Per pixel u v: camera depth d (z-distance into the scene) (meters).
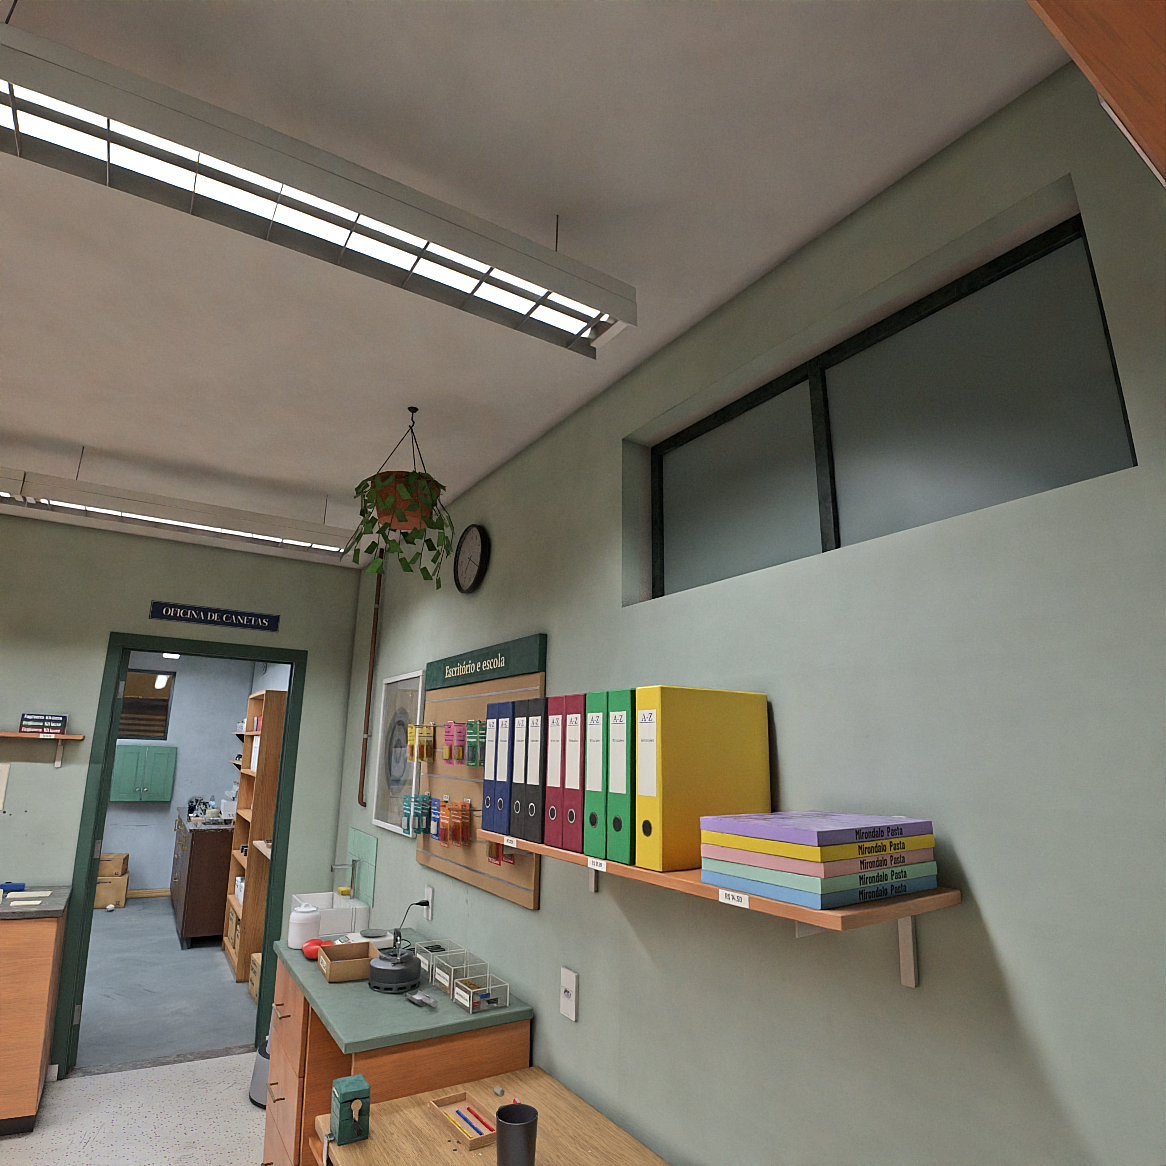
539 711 1.564
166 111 0.935
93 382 2.081
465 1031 1.788
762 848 0.975
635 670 1.776
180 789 7.194
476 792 2.404
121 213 1.394
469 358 1.954
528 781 1.558
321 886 3.819
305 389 2.131
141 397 2.177
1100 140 0.981
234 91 1.125
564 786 1.437
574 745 1.427
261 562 3.991
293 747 3.883
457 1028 1.777
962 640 1.070
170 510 2.613
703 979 1.416
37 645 3.311
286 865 3.737
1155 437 0.880
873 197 1.341
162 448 2.564
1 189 1.314
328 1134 1.436
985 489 1.194
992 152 1.133
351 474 2.804
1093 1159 0.801
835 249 1.408
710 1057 1.364
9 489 2.330
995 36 1.003
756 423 1.709
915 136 1.195
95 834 3.333
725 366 1.653
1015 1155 0.877
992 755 1.003
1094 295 1.077
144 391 2.139
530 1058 1.912
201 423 2.360
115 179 1.017
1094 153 0.987
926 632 1.124
